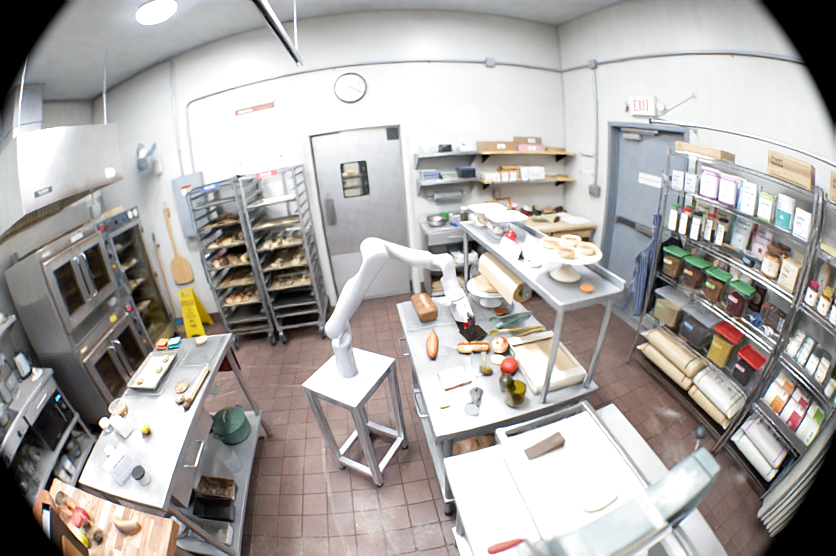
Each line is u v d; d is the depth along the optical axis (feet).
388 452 5.781
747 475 3.125
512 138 11.042
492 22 8.946
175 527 1.976
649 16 4.949
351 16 8.179
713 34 3.261
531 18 8.792
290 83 8.861
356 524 4.652
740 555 1.531
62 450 3.879
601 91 8.415
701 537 1.321
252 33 7.700
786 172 2.378
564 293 3.082
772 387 2.908
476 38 9.185
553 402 3.586
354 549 4.153
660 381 6.818
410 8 8.307
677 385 5.889
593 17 7.122
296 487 5.375
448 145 10.041
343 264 12.152
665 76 5.573
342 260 12.079
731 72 3.375
